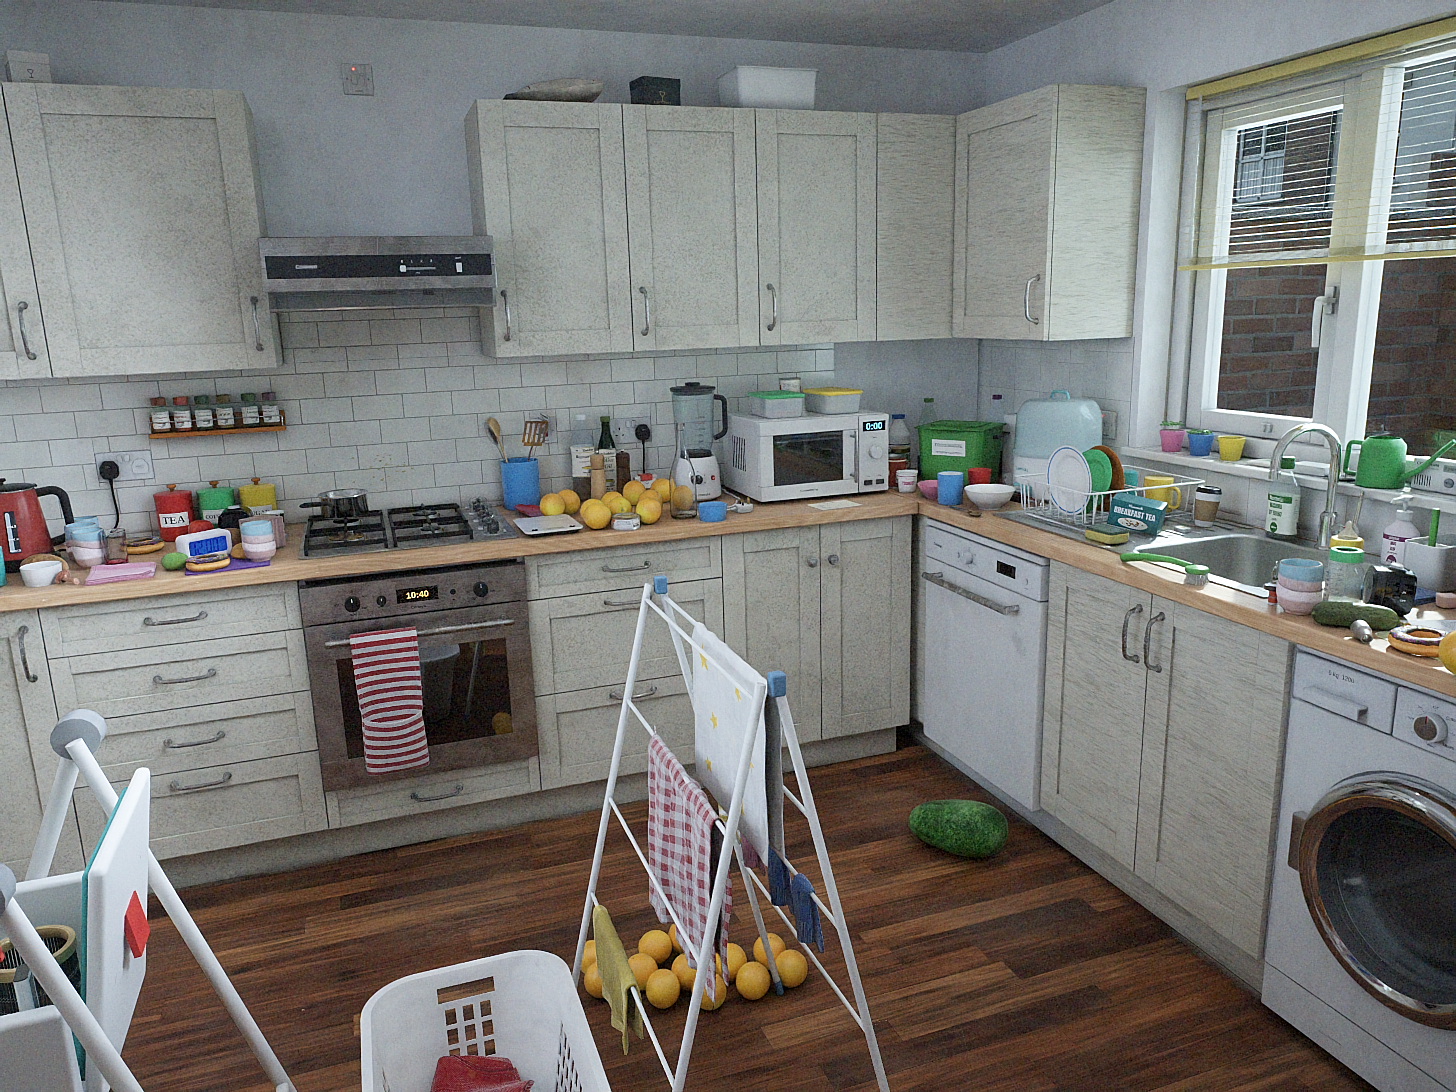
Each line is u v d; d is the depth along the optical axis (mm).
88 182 2620
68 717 1662
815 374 3752
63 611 2568
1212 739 2285
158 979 2463
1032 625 2817
